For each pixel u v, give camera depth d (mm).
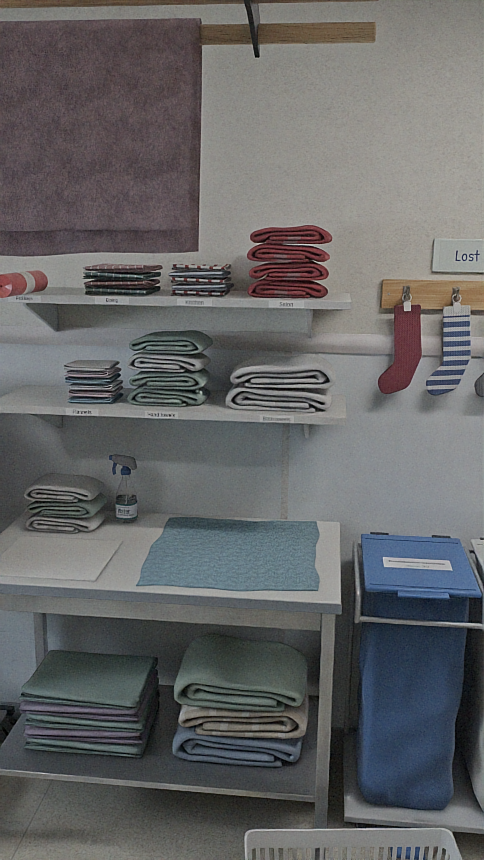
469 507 2681
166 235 1325
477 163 2429
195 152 1257
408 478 2681
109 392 2471
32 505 2594
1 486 2854
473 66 2369
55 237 1347
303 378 2377
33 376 2745
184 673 2495
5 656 3015
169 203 1279
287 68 2427
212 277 2454
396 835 2217
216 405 2460
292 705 2427
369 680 2415
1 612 2973
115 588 2195
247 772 2441
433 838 2221
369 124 2438
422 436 2643
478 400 2595
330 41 1209
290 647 2679
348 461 2691
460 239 2475
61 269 2648
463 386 2590
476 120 2402
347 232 2519
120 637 2942
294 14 2390
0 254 1361
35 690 2496
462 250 2480
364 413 2647
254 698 2440
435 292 2514
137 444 2760
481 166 2430
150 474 2781
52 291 2472
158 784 2390
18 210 1309
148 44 1229
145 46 1230
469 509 2683
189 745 2496
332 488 2719
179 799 2703
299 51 2412
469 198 2455
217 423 2711
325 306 2254
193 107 1242
